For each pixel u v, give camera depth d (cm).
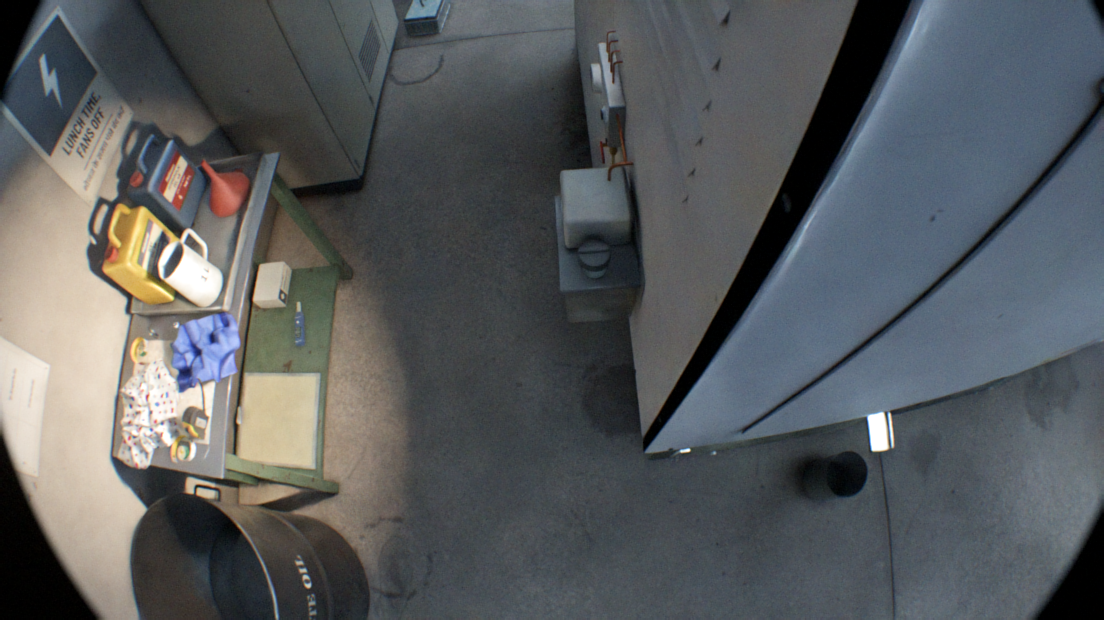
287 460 152.7
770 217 28.3
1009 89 14.9
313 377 166.8
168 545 106.6
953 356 55.5
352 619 127.0
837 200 22.4
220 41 134.3
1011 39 12.6
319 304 180.8
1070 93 14.4
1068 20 10.9
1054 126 16.5
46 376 77.2
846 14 16.5
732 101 32.5
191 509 113.0
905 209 23.3
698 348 49.0
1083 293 41.0
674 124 48.7
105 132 104.2
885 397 75.0
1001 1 11.2
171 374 106.6
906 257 28.5
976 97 15.6
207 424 100.3
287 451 154.2
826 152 20.6
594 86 95.7
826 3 17.8
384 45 237.3
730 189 35.4
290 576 102.2
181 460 96.1
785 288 31.0
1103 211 22.8
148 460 94.9
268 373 167.5
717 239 40.0
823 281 30.6
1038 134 17.2
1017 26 12.0
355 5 195.6
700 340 48.0
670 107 49.7
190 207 126.4
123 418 100.4
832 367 51.8
